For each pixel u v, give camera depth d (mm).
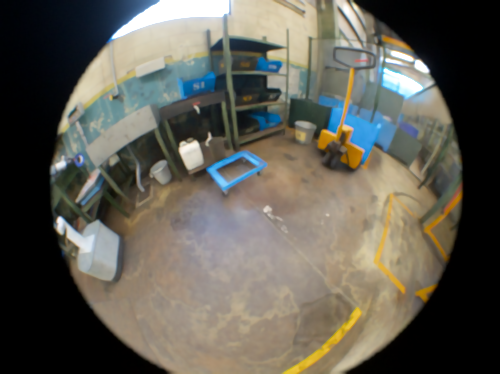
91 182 389
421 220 475
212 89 873
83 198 314
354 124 1071
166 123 742
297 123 1506
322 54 1403
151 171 966
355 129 1093
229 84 866
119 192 658
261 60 889
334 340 190
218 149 1043
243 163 1249
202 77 909
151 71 533
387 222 649
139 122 549
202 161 1063
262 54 1083
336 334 218
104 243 358
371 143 991
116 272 347
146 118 573
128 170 942
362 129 1013
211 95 833
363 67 359
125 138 523
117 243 501
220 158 1122
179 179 1078
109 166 663
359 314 262
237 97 1032
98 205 607
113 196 903
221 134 1601
